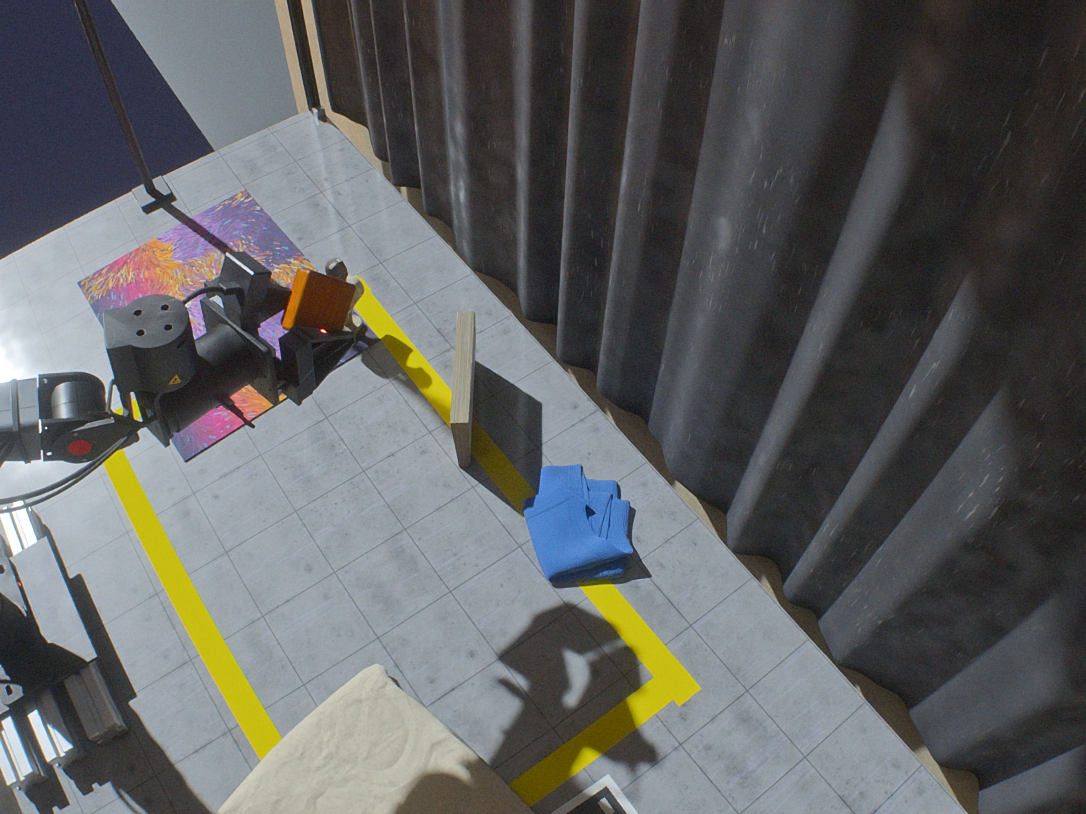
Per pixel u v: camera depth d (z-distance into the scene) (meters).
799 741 0.932
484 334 1.251
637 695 0.962
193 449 1.127
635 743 0.931
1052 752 0.753
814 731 0.939
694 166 0.799
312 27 1.539
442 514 1.088
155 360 0.655
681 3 0.678
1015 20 0.445
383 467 1.123
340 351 0.836
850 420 0.794
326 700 0.937
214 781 0.887
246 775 0.893
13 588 0.944
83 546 1.041
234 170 1.448
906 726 0.997
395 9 1.140
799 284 0.748
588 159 0.914
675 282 0.931
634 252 0.944
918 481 0.741
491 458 1.135
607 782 0.906
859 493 0.806
